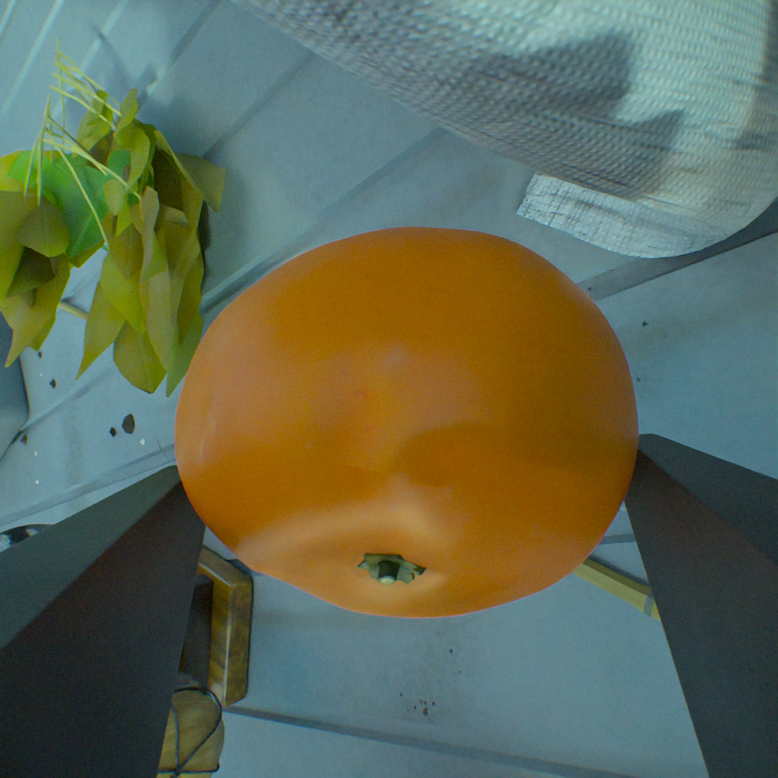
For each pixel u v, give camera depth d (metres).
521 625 0.191
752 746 0.066
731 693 0.070
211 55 0.299
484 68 0.078
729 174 0.111
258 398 0.071
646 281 0.162
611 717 0.172
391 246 0.076
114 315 0.281
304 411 0.069
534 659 0.189
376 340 0.068
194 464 0.081
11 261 0.267
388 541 0.076
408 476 0.067
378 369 0.067
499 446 0.067
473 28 0.072
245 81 0.281
